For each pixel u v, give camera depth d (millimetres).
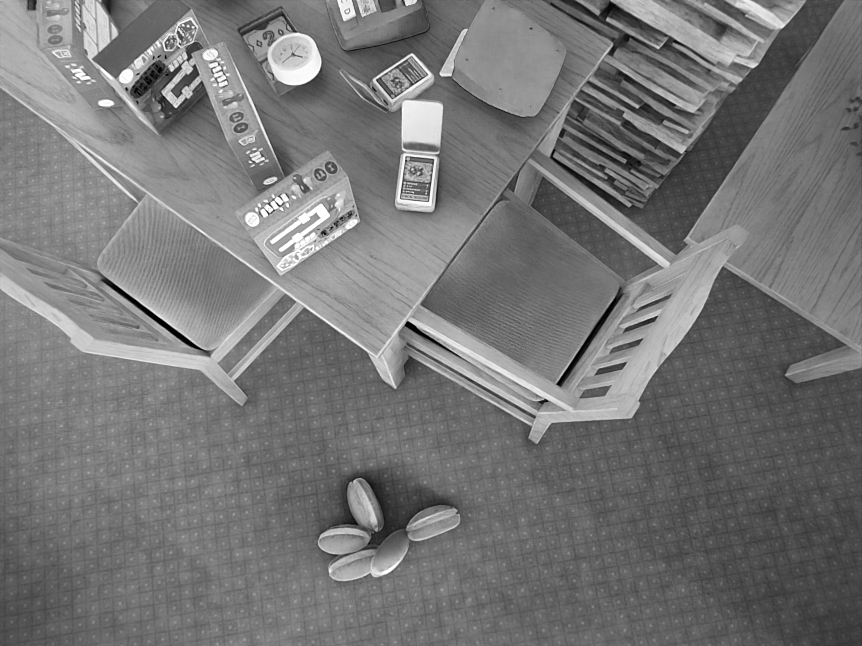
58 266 1335
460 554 1730
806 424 1820
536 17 1277
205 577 1713
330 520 1750
